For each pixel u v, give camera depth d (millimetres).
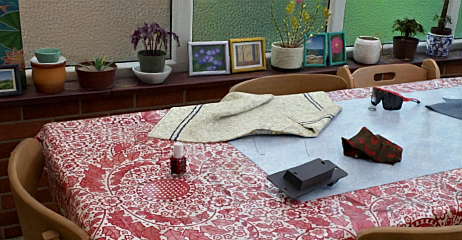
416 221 1078
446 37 2999
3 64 2052
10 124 2113
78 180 1145
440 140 1473
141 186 1145
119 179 1170
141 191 1124
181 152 1181
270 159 1302
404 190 1187
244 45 2552
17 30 2098
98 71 2214
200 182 1175
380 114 1651
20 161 1180
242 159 1297
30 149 1255
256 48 2586
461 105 1721
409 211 1086
